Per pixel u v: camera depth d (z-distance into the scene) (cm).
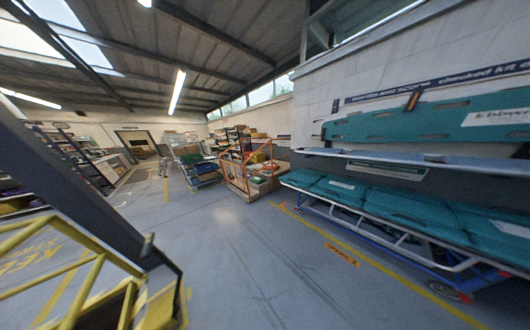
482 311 71.6
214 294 84.8
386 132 93.4
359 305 76.3
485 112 62.9
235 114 397.6
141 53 183.2
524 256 50.6
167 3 120.3
